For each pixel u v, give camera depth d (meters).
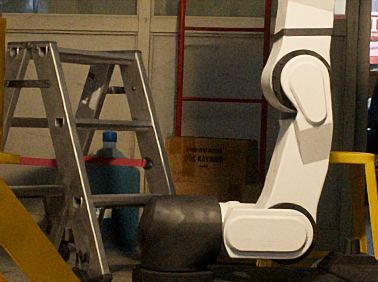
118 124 3.647
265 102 4.534
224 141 4.296
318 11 2.575
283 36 2.566
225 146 4.296
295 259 2.562
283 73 2.527
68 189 3.466
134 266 4.128
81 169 3.444
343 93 4.703
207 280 2.515
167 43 4.848
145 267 2.544
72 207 3.453
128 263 4.212
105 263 3.386
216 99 4.595
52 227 4.082
